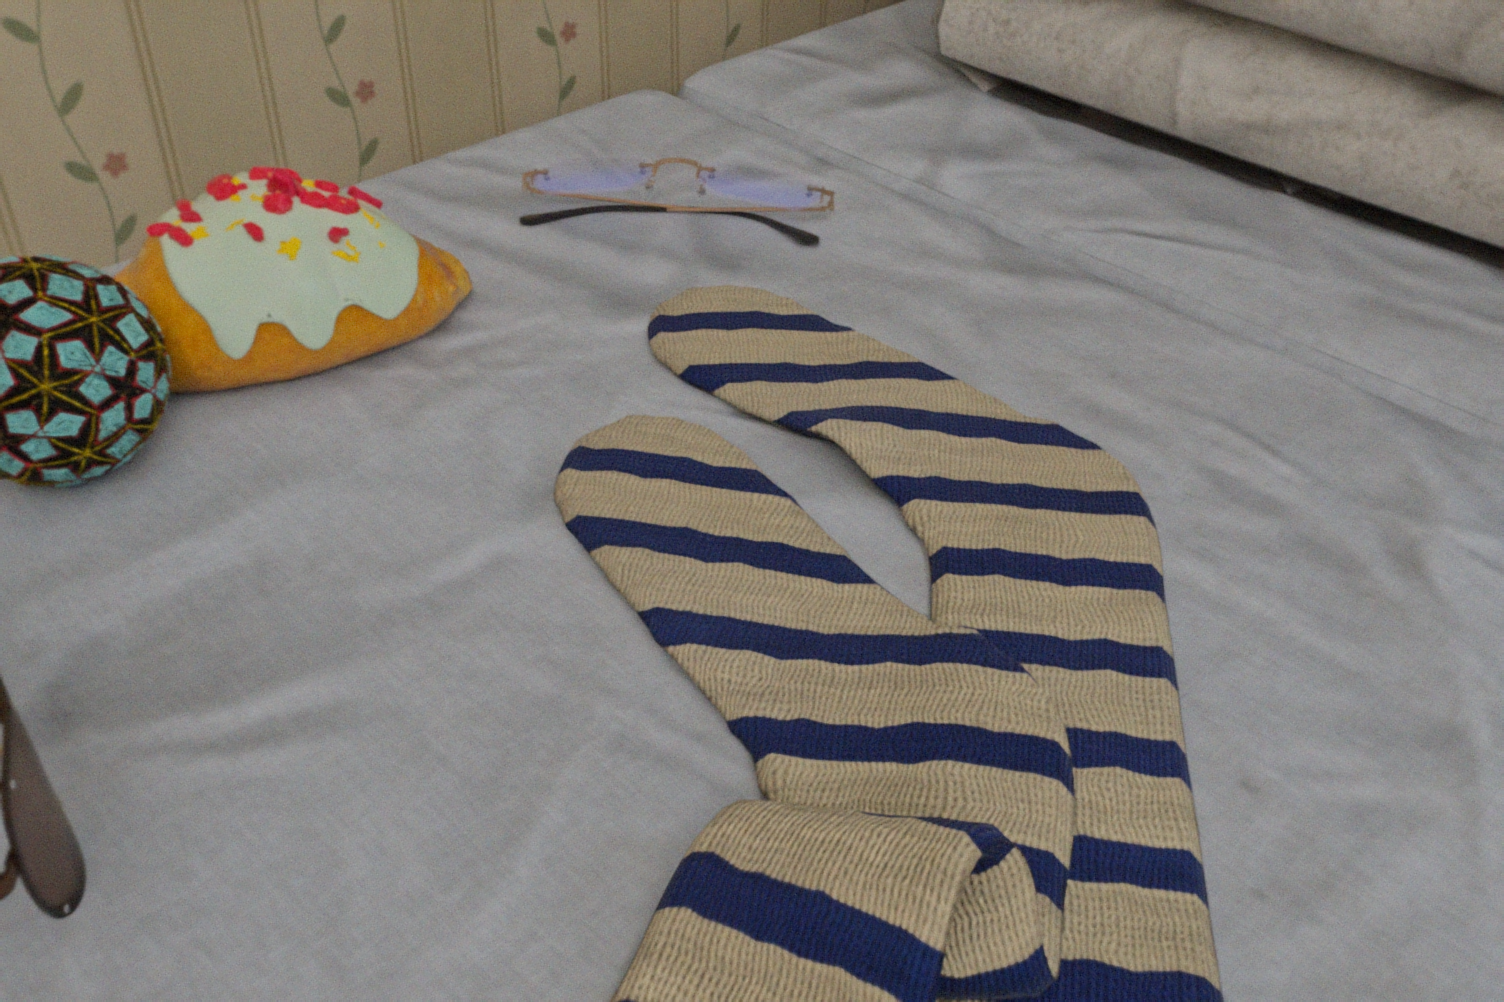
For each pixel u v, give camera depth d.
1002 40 0.730
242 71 0.678
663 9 0.847
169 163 0.673
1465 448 0.508
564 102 0.826
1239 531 0.467
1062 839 0.349
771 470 0.490
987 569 0.438
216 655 0.412
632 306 0.578
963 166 0.690
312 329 0.496
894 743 0.376
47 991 0.324
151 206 0.676
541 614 0.430
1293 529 0.469
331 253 0.501
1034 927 0.311
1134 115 0.697
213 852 0.357
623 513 0.457
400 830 0.363
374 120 0.741
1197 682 0.412
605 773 0.379
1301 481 0.493
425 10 0.734
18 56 0.604
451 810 0.368
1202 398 0.530
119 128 0.649
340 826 0.364
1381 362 0.561
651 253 0.613
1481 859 0.364
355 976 0.329
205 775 0.378
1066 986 0.322
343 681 0.405
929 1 0.883
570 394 0.525
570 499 0.464
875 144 0.715
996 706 0.381
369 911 0.344
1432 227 0.647
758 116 0.753
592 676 0.410
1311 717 0.401
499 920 0.343
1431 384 0.550
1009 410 0.508
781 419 0.501
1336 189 0.641
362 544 0.453
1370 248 0.630
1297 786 0.380
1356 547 0.463
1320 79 0.642
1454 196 0.601
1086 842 0.355
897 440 0.485
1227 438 0.510
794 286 0.594
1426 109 0.617
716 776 0.379
